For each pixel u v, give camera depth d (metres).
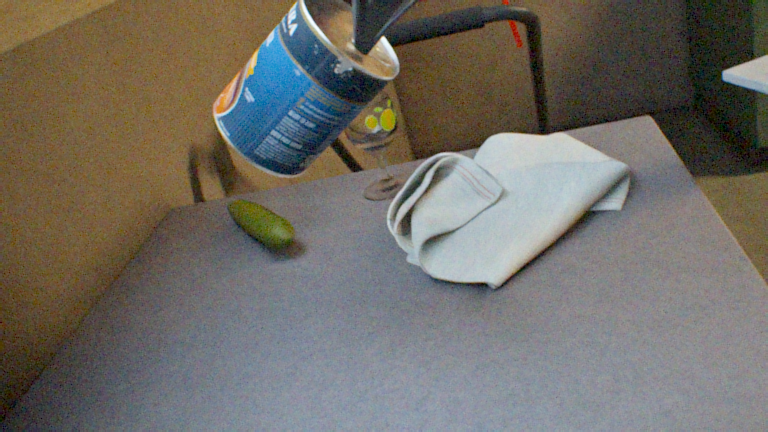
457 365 0.517
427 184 0.690
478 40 2.833
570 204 0.640
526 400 0.469
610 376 0.472
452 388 0.496
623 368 0.476
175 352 0.615
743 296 0.514
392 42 0.941
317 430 0.488
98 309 0.717
